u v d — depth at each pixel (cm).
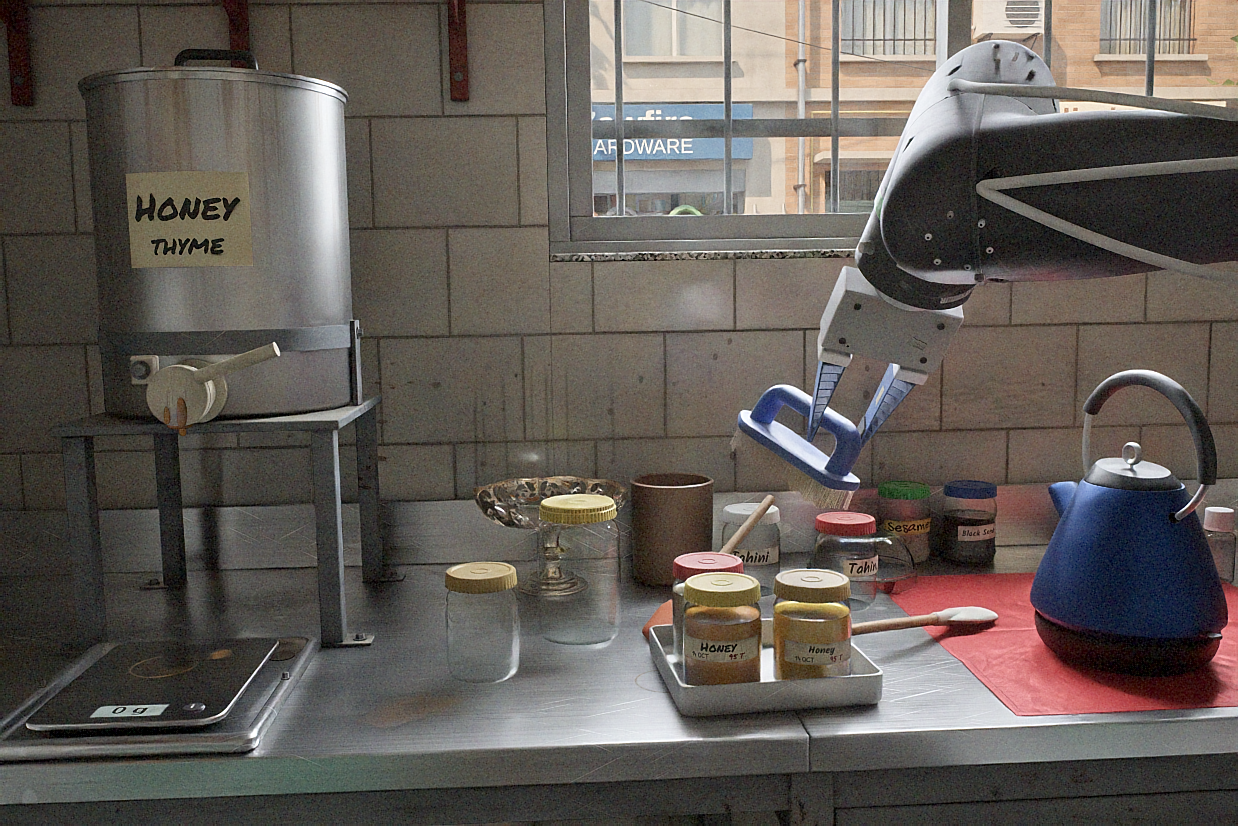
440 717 96.1
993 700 97.6
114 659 106.2
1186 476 157.2
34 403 146.8
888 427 153.9
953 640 114.1
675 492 135.2
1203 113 57.2
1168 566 99.9
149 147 109.6
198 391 106.7
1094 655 102.2
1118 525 101.9
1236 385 156.1
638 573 139.5
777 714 95.4
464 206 147.1
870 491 153.3
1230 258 62.8
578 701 99.3
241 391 113.2
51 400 146.9
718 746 90.4
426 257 147.6
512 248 148.1
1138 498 101.8
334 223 120.7
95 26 141.7
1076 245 63.6
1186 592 99.5
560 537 151.6
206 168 109.9
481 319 148.9
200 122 109.3
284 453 149.5
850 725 92.7
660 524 136.0
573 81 153.9
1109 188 61.6
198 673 101.9
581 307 149.5
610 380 150.9
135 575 147.3
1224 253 62.2
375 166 145.8
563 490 146.2
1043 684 101.0
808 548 153.8
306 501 150.4
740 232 157.7
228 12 137.1
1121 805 97.4
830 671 97.3
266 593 137.3
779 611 100.2
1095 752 92.4
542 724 94.1
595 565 148.6
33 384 146.5
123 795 88.0
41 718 91.4
